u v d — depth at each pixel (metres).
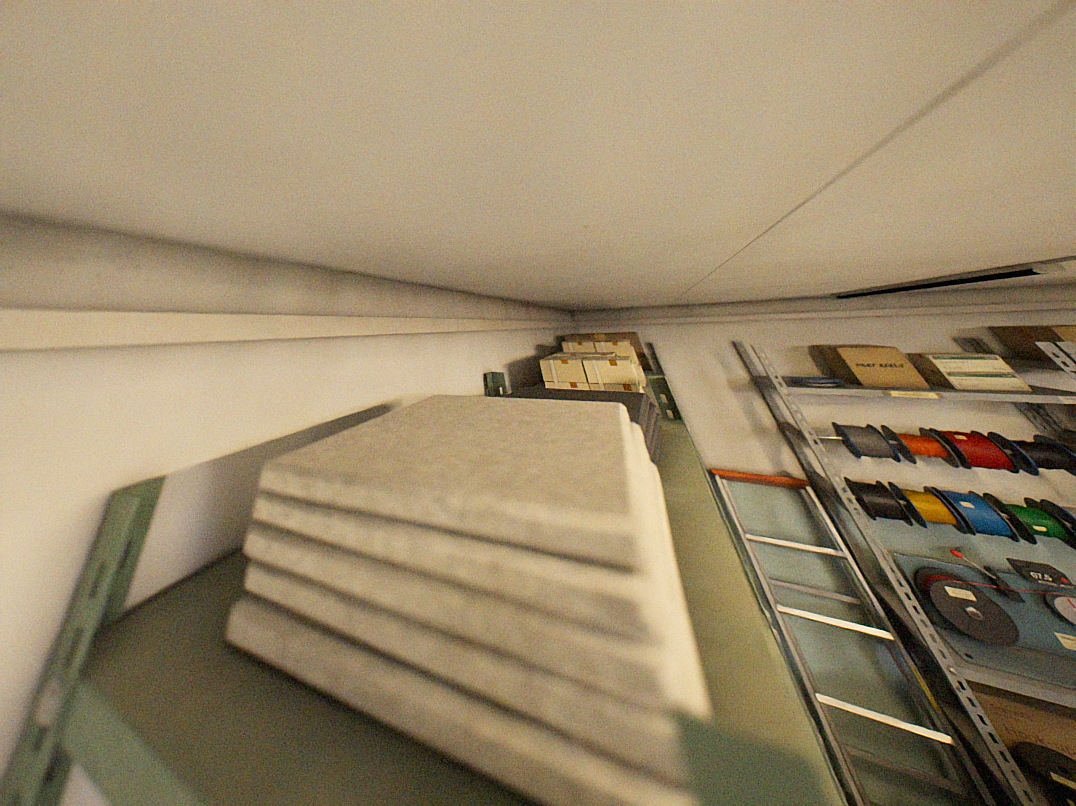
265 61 0.138
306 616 0.229
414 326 0.721
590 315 2.419
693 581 0.274
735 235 0.451
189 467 0.335
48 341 0.276
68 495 0.266
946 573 1.213
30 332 0.270
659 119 0.188
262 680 0.207
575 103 0.172
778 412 1.766
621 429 0.344
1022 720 1.071
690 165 0.244
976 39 0.140
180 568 0.304
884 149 0.231
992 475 1.401
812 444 1.405
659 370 1.428
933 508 1.239
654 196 0.301
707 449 1.821
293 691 0.200
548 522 0.195
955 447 1.276
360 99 0.163
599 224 0.379
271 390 0.430
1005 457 1.214
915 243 0.544
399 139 0.198
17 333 0.264
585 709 0.156
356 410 0.532
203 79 0.147
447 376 0.787
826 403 1.705
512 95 0.164
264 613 0.233
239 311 0.432
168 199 0.270
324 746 0.173
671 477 0.459
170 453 0.326
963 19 0.130
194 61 0.137
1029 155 0.248
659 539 0.251
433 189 0.270
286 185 0.253
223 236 0.374
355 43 0.131
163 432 0.327
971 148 0.234
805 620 1.437
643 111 0.180
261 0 0.113
